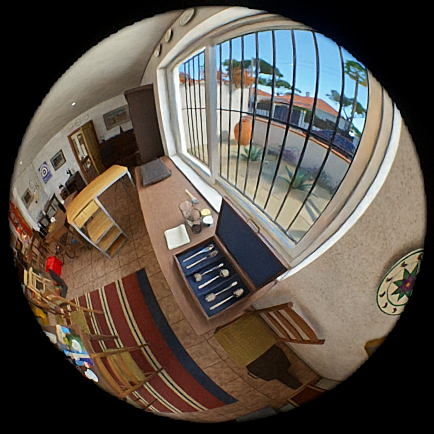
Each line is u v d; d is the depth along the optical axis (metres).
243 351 0.599
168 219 0.903
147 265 1.530
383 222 0.110
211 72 0.435
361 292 0.167
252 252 0.514
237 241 0.591
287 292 0.555
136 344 0.780
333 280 0.281
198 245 0.735
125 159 2.737
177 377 0.545
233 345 0.644
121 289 1.248
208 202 1.014
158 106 1.099
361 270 0.178
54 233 0.842
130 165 3.285
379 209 0.117
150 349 0.779
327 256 0.293
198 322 0.482
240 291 0.574
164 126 1.250
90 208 1.044
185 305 0.539
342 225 0.292
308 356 0.476
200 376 0.594
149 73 0.865
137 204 2.308
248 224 0.476
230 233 0.626
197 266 0.671
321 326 0.346
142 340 0.842
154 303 1.201
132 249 1.672
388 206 0.091
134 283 1.337
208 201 1.003
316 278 0.354
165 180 1.232
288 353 0.719
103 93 1.064
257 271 0.516
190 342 0.924
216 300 0.550
